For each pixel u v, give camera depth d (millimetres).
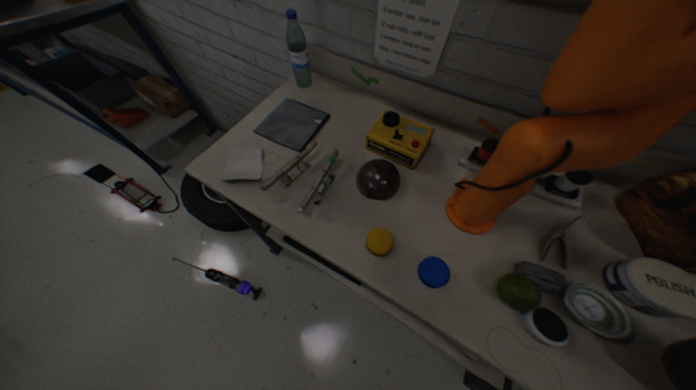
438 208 654
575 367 486
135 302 1382
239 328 1304
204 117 1895
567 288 531
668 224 559
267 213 651
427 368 1211
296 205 663
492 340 502
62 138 1991
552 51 569
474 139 778
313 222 636
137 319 1340
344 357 1233
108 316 1354
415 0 623
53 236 1588
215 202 1495
